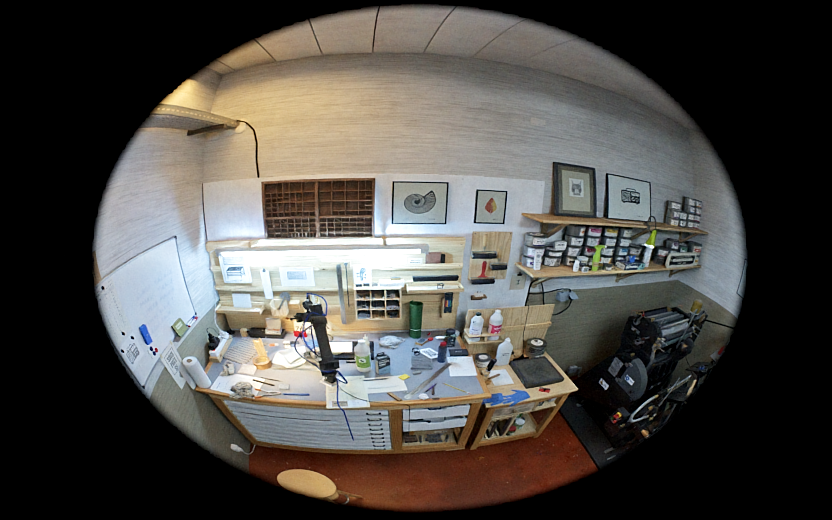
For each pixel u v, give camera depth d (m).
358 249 1.760
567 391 1.669
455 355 1.887
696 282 2.241
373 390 1.526
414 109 1.672
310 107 1.576
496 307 2.268
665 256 2.124
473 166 1.863
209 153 1.574
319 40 1.112
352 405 1.386
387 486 1.421
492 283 2.119
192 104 1.153
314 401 1.385
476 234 2.009
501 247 2.049
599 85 1.645
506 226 2.028
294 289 1.960
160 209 1.188
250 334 1.938
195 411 1.156
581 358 2.716
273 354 1.781
